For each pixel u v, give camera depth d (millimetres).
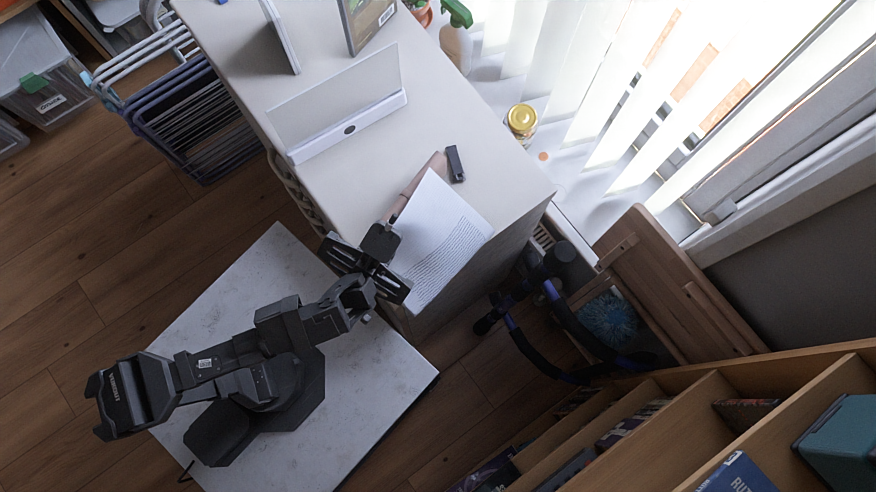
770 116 1021
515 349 2064
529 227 1421
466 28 1457
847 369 689
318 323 883
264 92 1275
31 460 1990
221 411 1251
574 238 1565
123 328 2086
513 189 1224
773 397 925
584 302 1681
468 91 1274
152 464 1985
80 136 2248
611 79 1274
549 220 1697
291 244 1387
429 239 1113
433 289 1145
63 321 2092
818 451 619
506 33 1581
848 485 611
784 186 871
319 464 1278
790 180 897
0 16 1830
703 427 1007
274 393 1198
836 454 592
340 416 1300
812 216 825
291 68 1287
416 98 1271
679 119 1151
